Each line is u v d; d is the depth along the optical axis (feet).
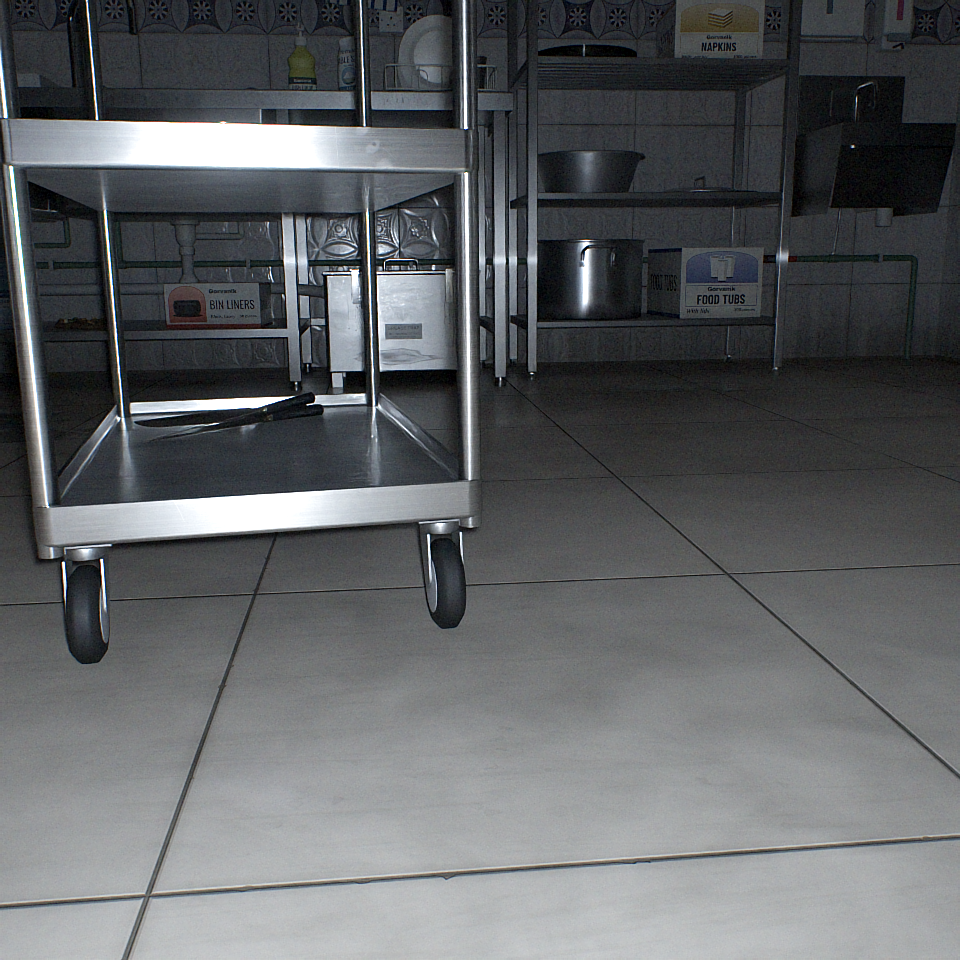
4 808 2.433
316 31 11.689
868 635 3.504
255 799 2.464
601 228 12.533
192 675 3.213
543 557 4.464
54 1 11.324
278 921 2.006
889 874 2.142
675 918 2.004
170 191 3.833
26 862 2.212
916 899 2.057
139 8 11.434
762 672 3.197
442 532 3.557
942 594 3.925
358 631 3.585
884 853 2.217
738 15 10.818
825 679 3.140
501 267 10.370
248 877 2.151
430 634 3.550
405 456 4.220
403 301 10.509
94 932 1.978
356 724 2.861
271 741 2.764
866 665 3.245
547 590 4.015
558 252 11.149
